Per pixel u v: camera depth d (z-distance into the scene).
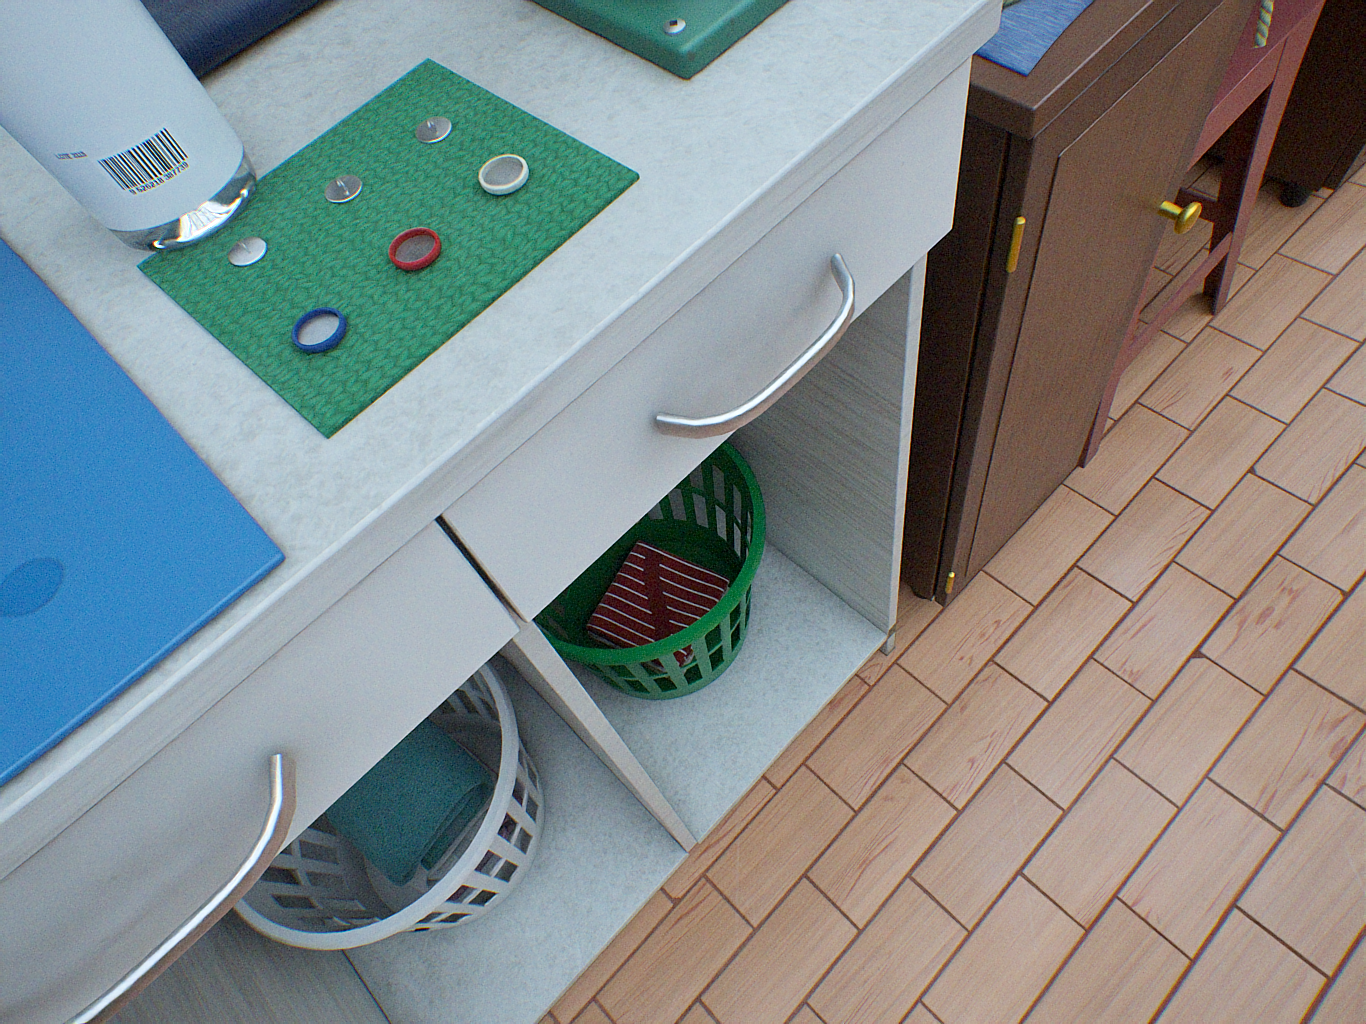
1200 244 1.416
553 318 0.368
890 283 0.545
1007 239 0.626
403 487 0.336
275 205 0.426
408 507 0.342
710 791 1.050
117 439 0.361
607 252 0.382
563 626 1.120
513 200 0.402
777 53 0.429
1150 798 1.037
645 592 1.139
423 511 0.349
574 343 0.359
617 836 1.042
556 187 0.402
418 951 1.015
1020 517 1.129
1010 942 0.987
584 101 0.434
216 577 0.321
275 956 0.880
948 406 0.811
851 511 0.932
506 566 0.429
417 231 0.394
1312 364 1.281
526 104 0.440
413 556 0.379
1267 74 0.991
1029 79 0.540
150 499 0.343
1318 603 1.117
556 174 0.407
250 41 0.492
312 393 0.363
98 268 0.426
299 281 0.397
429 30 0.484
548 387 0.359
